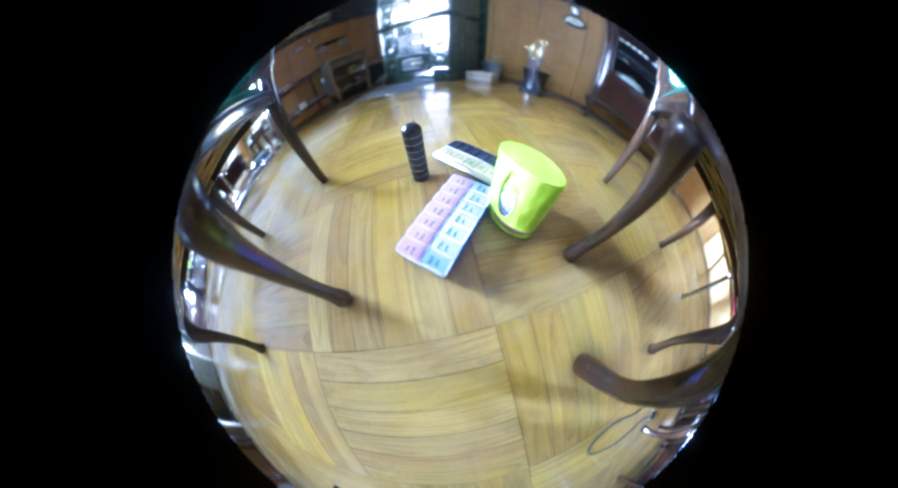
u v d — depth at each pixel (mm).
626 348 240
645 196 106
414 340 263
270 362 202
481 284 297
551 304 284
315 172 337
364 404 213
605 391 139
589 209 367
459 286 296
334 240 327
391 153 431
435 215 305
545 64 627
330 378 224
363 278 298
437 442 191
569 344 257
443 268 271
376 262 309
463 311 281
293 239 331
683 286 280
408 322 273
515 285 297
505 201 278
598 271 306
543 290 293
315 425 162
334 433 166
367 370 239
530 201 230
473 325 273
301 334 249
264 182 511
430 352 257
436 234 293
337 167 427
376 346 256
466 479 142
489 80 880
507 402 224
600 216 361
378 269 304
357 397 217
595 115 861
